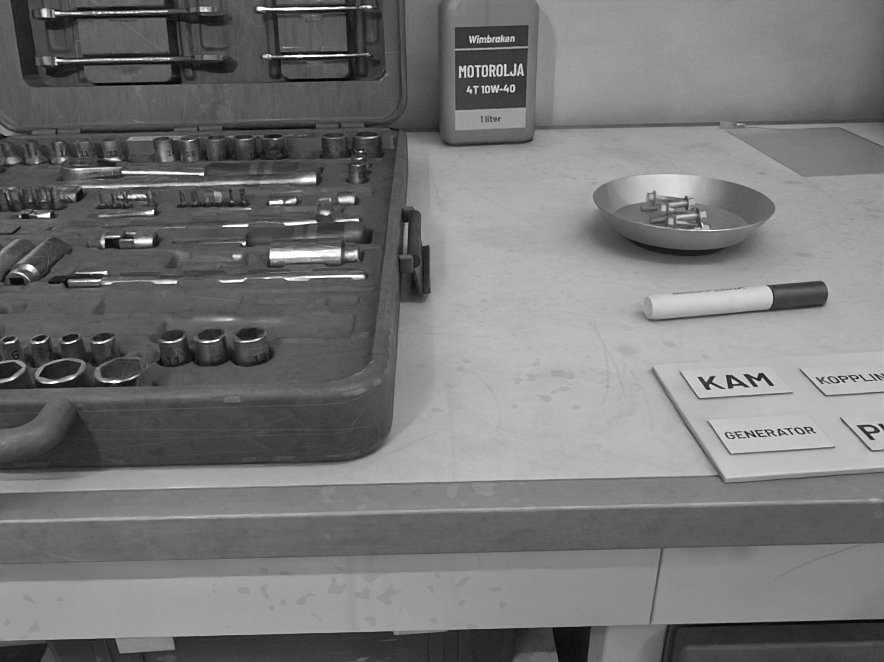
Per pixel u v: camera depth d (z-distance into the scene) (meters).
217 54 0.841
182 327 0.488
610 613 0.467
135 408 0.382
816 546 0.445
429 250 0.633
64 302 0.512
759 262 0.626
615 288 0.587
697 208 0.658
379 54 0.882
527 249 0.659
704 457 0.403
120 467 0.404
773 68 1.018
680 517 0.375
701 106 1.039
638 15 0.985
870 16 0.990
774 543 0.383
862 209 0.732
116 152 0.809
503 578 0.452
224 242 0.606
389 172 0.761
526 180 0.831
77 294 0.519
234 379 0.422
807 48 1.007
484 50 0.903
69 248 0.597
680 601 0.463
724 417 0.428
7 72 0.850
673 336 0.519
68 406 0.378
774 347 0.504
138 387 0.386
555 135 0.998
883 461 0.392
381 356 0.409
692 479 0.388
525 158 0.906
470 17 0.885
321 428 0.390
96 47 0.850
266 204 0.682
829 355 0.486
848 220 0.707
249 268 0.557
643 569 0.451
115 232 0.601
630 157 0.902
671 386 0.457
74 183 0.731
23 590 0.451
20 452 0.354
